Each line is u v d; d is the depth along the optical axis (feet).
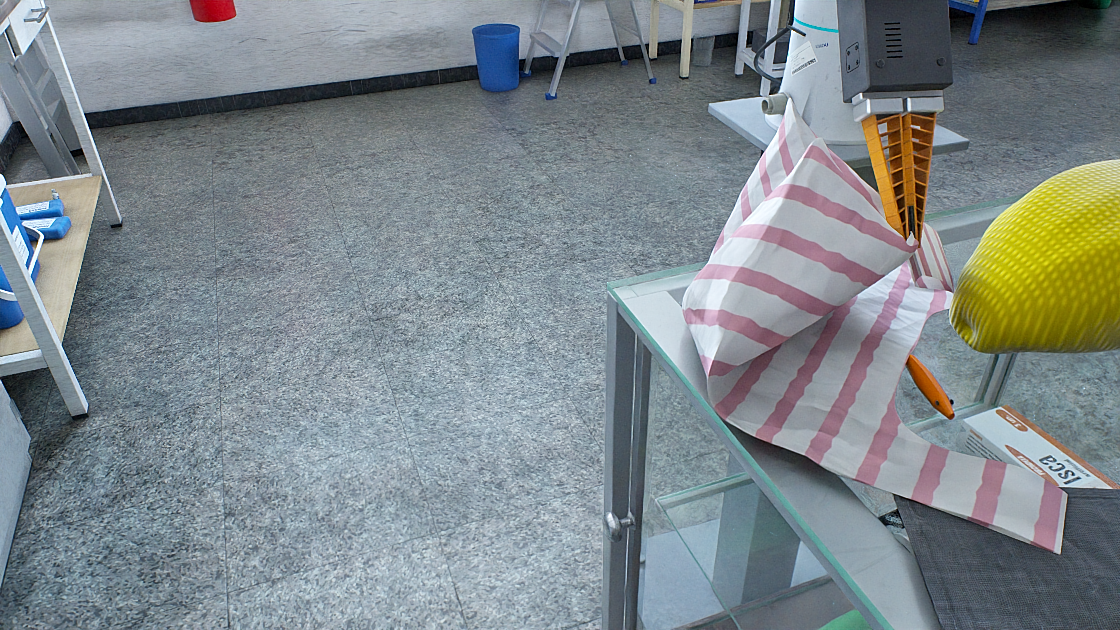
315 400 6.700
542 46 13.092
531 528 5.509
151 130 12.085
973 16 16.865
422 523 5.564
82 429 6.447
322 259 8.695
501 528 5.514
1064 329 1.949
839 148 2.991
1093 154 10.698
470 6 13.233
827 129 3.021
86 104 12.010
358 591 5.104
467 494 5.783
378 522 5.579
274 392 6.798
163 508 5.723
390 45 13.109
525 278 8.286
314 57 12.794
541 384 6.824
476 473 5.958
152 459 6.144
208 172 10.723
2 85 9.392
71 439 6.350
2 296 6.294
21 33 7.140
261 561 5.315
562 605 4.990
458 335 7.452
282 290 8.174
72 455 6.197
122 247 9.005
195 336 7.515
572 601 5.013
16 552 5.415
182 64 12.184
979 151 10.851
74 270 7.261
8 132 11.418
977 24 14.863
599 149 11.149
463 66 13.690
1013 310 1.989
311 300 8.005
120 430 6.429
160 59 12.045
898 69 1.921
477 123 12.086
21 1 7.368
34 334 6.070
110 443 6.303
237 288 8.222
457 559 5.300
